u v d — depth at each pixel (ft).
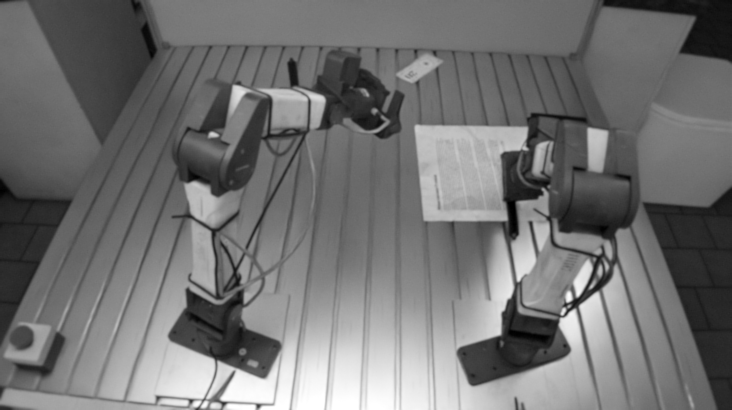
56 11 4.999
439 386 2.589
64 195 7.007
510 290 2.977
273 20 4.494
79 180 6.718
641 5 4.319
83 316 2.818
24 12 4.608
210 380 2.563
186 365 2.614
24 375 2.561
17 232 6.700
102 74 6.054
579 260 1.949
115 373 2.597
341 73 2.662
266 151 3.748
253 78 4.370
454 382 2.603
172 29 4.581
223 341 2.427
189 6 4.386
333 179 3.564
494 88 4.303
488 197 3.465
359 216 3.344
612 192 1.699
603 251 1.901
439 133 3.899
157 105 4.115
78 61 5.505
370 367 2.657
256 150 2.007
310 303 2.910
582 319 2.847
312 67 4.476
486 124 4.041
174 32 4.608
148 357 2.666
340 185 3.526
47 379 2.554
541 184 2.697
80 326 2.774
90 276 3.001
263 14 4.446
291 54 4.616
